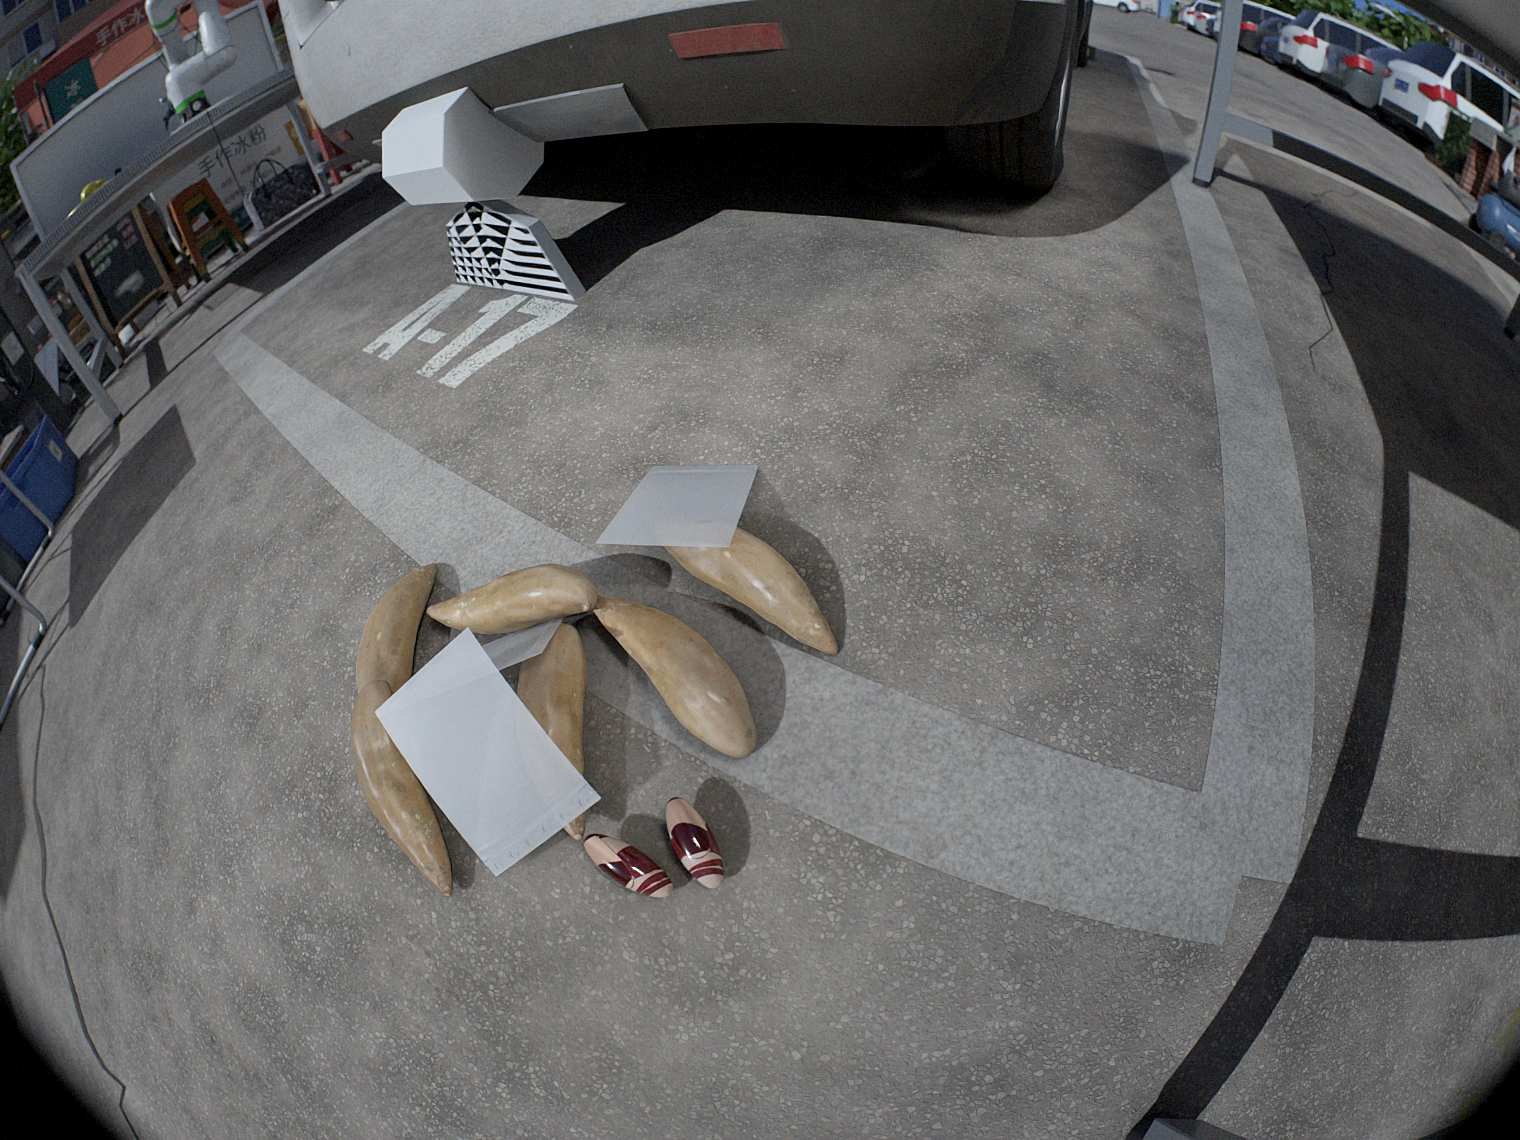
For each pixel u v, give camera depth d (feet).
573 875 1.107
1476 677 0.878
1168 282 2.603
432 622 1.640
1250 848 0.896
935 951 0.929
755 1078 0.745
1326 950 0.602
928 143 4.348
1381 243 3.170
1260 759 1.046
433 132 2.106
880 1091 0.698
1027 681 1.352
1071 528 1.655
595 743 1.354
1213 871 0.892
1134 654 1.344
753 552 1.530
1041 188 3.317
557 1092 0.689
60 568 2.001
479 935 0.976
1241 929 0.758
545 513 1.921
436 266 3.748
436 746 1.345
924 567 1.631
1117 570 1.530
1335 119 9.226
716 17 1.527
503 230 2.793
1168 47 16.006
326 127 2.985
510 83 2.007
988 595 1.542
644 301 2.838
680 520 1.645
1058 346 2.273
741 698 1.311
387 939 0.926
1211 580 1.446
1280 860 0.840
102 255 4.473
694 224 3.468
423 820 1.099
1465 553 1.199
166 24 2.397
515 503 1.968
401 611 1.522
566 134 2.431
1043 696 1.316
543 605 1.442
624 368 2.450
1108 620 1.428
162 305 7.089
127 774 1.080
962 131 2.886
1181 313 2.398
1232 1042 0.543
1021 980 0.841
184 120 3.192
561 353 2.603
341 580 1.784
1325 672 1.144
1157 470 1.763
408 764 1.167
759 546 1.547
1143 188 3.586
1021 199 3.397
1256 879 0.834
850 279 2.772
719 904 1.056
